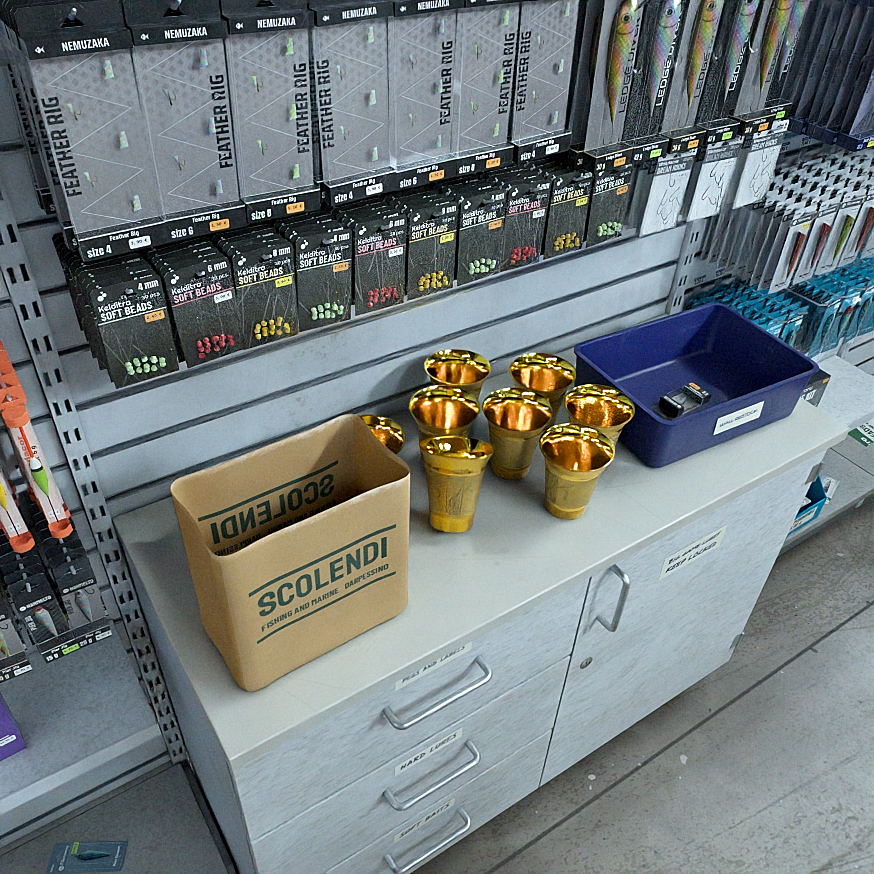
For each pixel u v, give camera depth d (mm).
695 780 1851
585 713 1612
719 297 1813
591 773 1856
